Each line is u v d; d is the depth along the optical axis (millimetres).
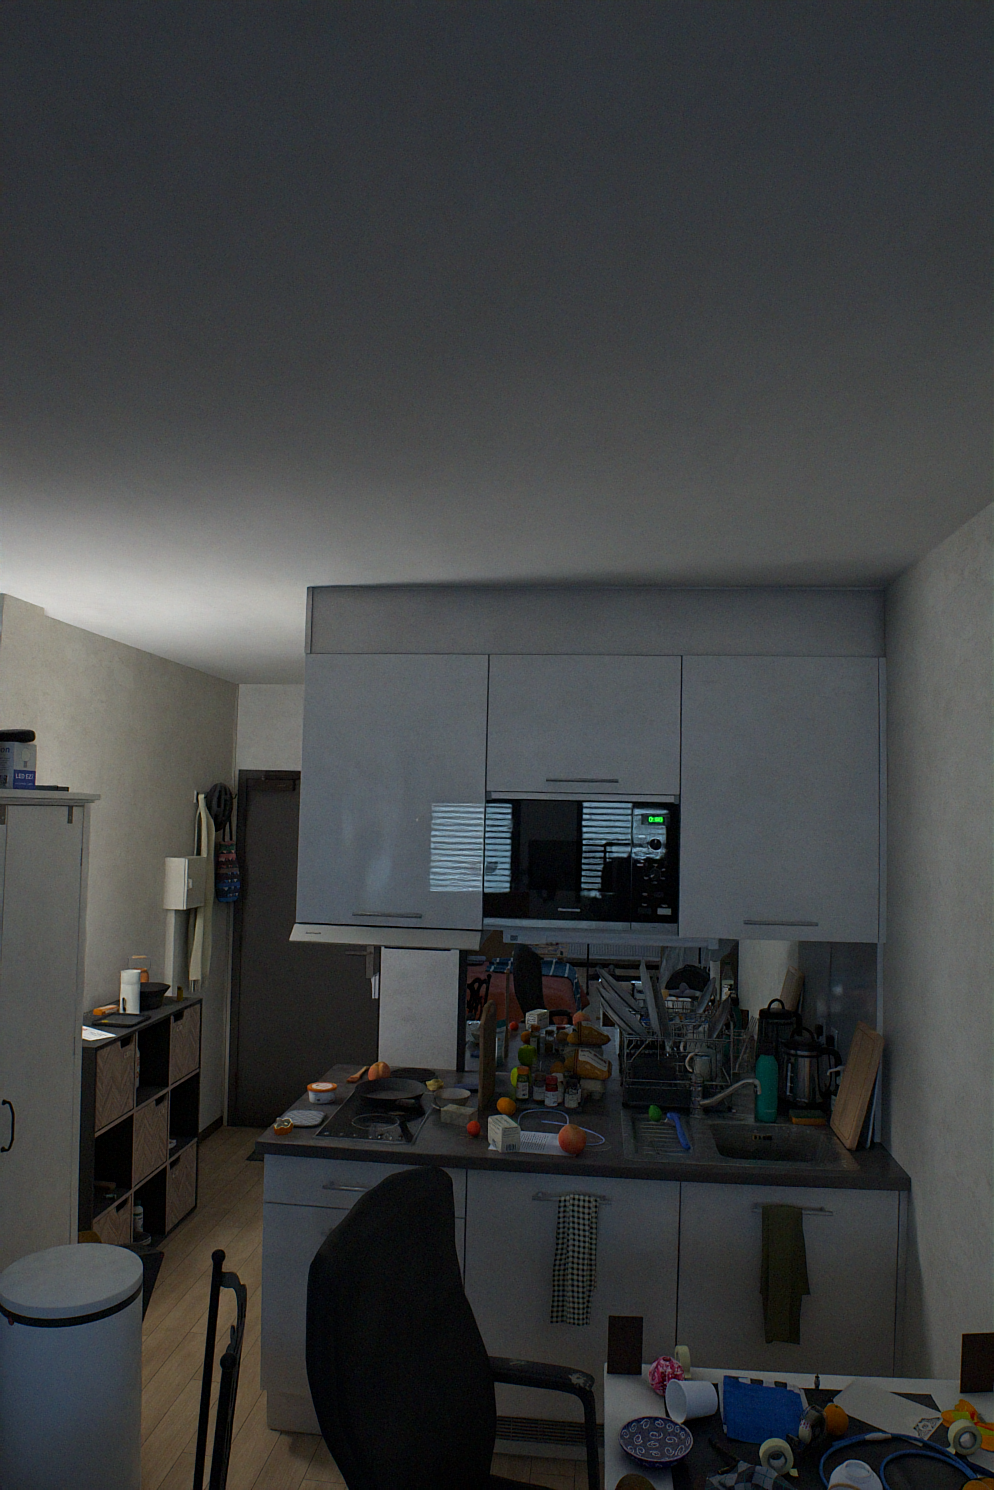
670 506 2216
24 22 832
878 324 1354
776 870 2889
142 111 954
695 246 1182
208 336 1444
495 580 2982
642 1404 1777
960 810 2276
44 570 2955
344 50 872
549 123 968
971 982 2178
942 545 2420
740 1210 2602
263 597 3297
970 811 2213
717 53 864
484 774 3008
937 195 1056
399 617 3086
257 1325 3345
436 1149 2721
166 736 4764
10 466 2023
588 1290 2584
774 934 2877
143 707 4514
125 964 4364
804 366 1496
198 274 1269
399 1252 1786
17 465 2017
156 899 4676
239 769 5638
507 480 2070
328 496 2203
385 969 3622
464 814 3006
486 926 2995
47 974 2747
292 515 2354
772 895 2885
